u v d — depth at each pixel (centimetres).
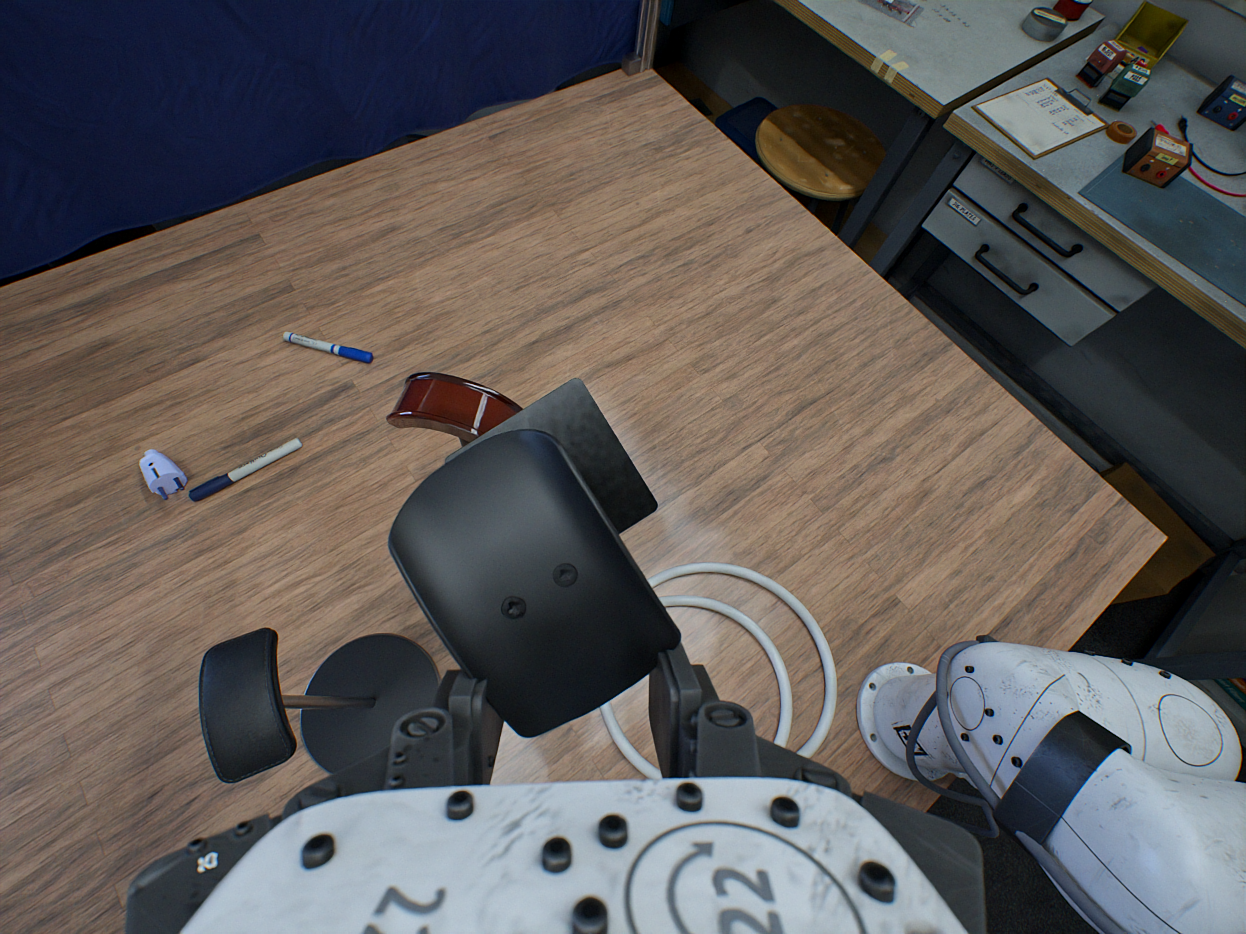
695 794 8.2
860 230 129.4
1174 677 38.3
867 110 169.1
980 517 75.8
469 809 8.0
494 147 97.4
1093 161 95.5
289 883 6.9
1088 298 99.8
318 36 76.5
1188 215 91.4
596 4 99.8
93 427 69.3
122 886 51.2
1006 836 129.4
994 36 109.8
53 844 52.0
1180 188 94.3
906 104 159.4
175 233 83.0
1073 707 33.1
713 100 201.7
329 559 65.3
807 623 66.4
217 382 73.4
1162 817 27.0
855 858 7.4
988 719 37.0
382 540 66.8
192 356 74.7
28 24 60.1
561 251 88.7
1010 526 75.6
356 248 85.1
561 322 82.9
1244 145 102.0
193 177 80.8
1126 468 153.1
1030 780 32.0
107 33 64.1
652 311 85.4
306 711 57.7
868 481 76.5
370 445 71.7
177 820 53.6
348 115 86.8
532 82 101.2
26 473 66.1
